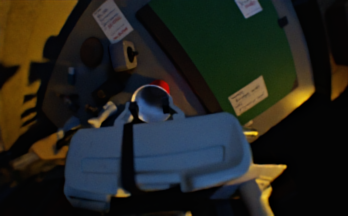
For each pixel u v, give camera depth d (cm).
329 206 107.0
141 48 27.8
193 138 11.1
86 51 25.5
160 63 29.2
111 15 24.0
